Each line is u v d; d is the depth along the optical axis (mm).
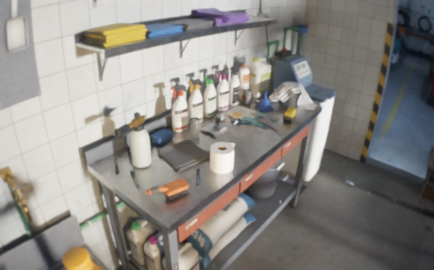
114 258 1856
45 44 1135
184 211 1155
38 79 1144
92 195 1582
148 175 1355
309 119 1951
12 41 979
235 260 2011
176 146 1551
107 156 1480
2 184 1126
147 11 1508
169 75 1783
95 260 1428
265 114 1963
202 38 1908
